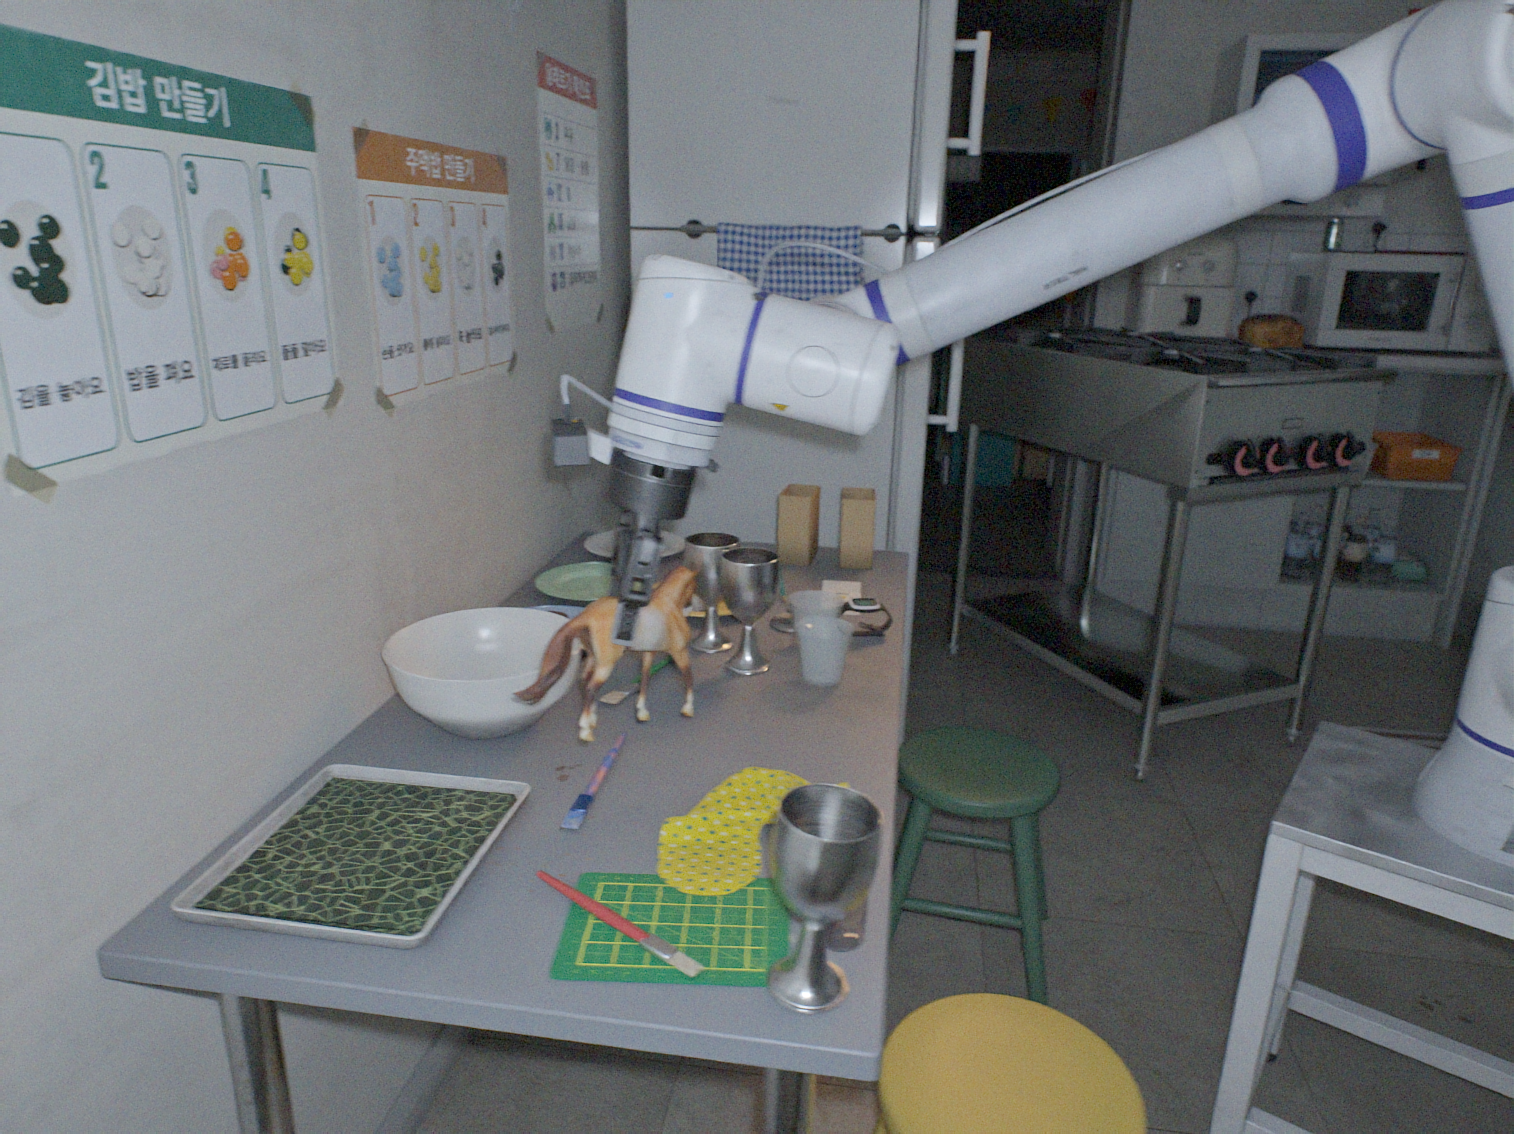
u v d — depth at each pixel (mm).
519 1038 1532
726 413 2078
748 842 936
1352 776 1242
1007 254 938
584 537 1867
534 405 1643
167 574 848
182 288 840
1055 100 7109
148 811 845
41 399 712
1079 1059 1044
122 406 785
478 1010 740
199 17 842
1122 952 1748
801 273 1905
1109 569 3191
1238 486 2120
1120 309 3352
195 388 863
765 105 1892
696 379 870
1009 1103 991
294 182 979
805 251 1895
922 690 2746
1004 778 1590
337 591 1106
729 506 2136
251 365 934
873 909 850
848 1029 720
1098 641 2651
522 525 1627
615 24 1923
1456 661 3022
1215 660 2547
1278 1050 1542
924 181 1890
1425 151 870
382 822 947
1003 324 4804
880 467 2063
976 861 1995
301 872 871
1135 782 2301
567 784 1031
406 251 1200
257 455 955
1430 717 2655
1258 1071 1323
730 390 880
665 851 918
